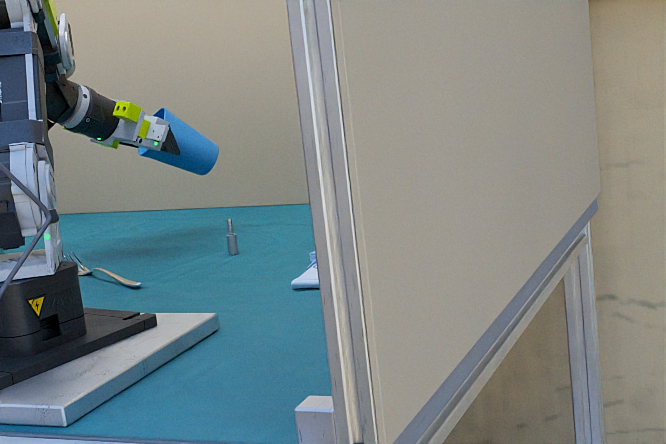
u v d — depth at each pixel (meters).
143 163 1.843
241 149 1.770
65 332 0.985
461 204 0.914
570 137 1.369
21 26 1.075
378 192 0.733
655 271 1.666
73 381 0.903
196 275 1.325
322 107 0.705
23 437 0.845
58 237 1.023
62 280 0.981
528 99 1.158
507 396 1.800
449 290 0.874
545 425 1.785
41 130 1.004
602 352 1.724
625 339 1.706
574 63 1.410
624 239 1.674
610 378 1.728
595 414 1.593
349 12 0.695
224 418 0.828
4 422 0.867
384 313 0.736
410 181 0.794
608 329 1.713
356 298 0.717
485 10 1.006
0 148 0.975
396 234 0.763
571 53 1.393
